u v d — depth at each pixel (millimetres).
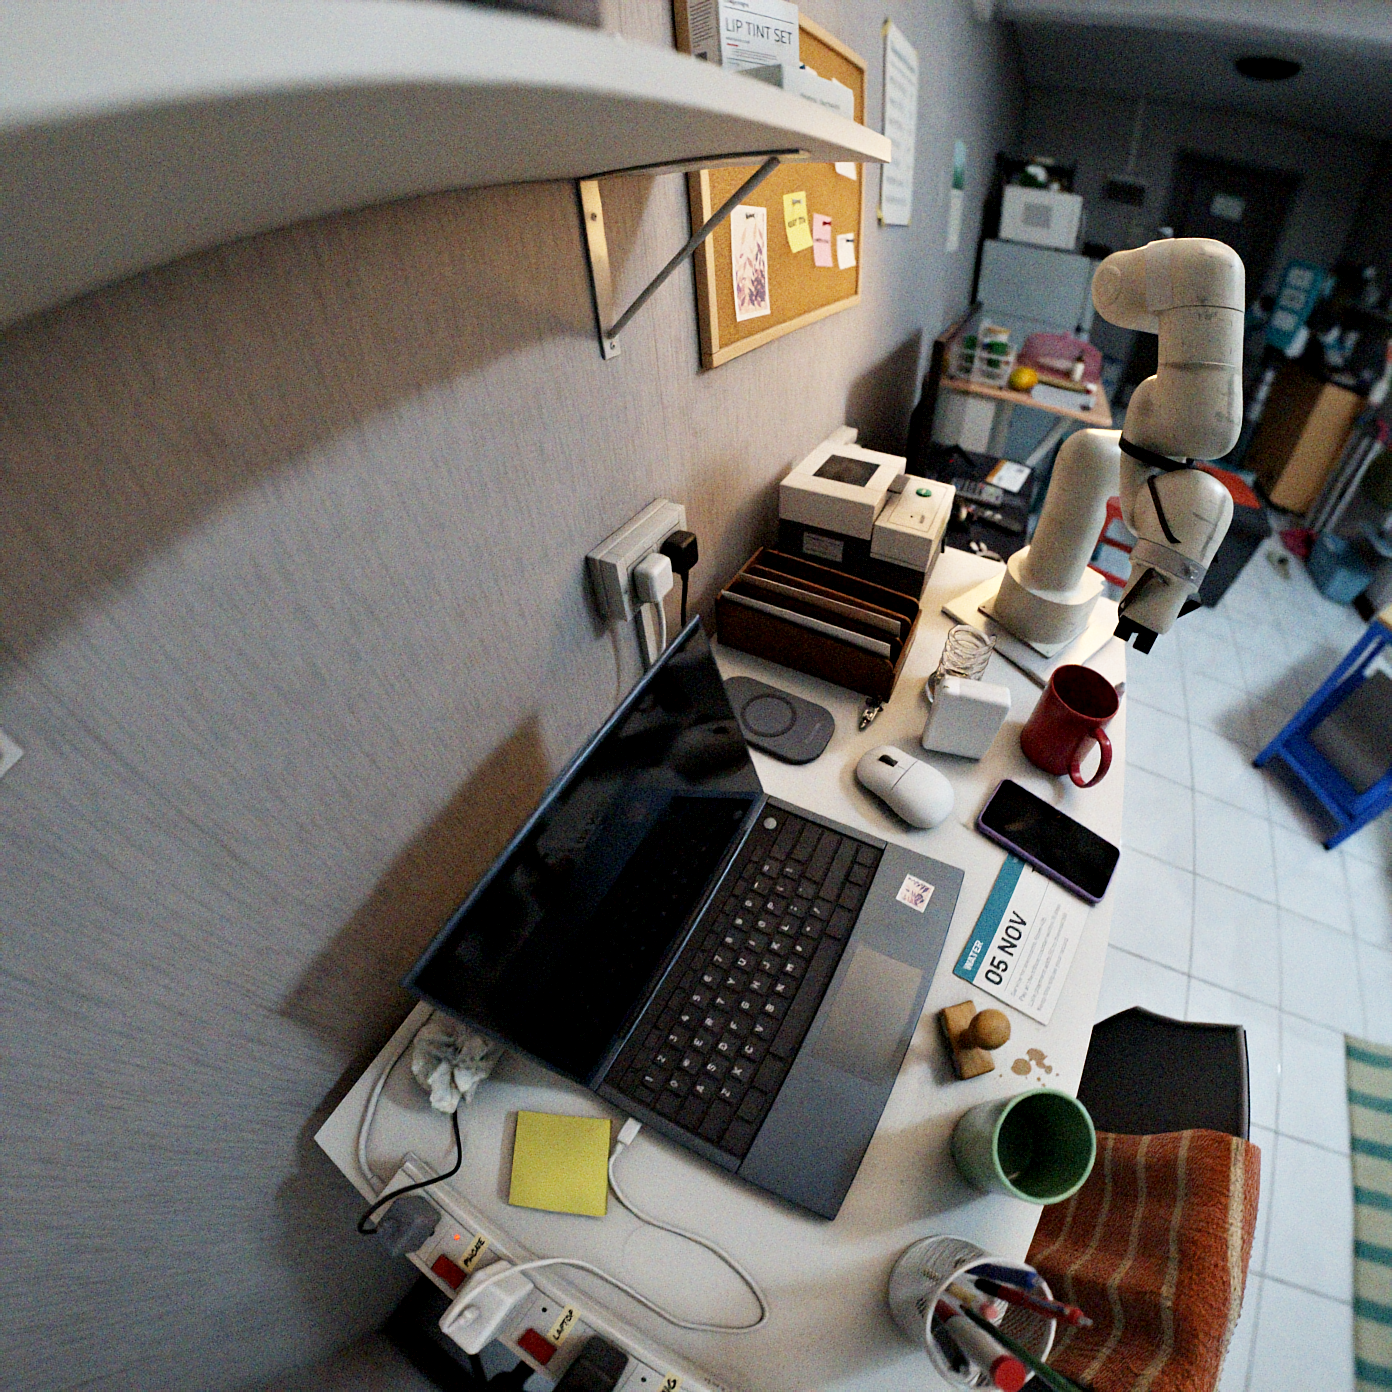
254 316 194
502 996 298
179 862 247
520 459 394
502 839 538
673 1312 265
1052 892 457
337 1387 409
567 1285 272
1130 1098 383
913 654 690
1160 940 1025
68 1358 162
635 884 394
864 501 677
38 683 161
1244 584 1920
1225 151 1935
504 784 514
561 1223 312
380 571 324
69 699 176
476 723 454
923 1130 340
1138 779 1334
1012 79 1800
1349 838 1066
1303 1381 365
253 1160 322
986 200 1899
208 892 267
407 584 347
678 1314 264
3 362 111
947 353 889
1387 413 1585
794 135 196
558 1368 219
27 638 152
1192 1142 273
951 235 1424
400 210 228
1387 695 1112
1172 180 2253
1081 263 1728
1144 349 3177
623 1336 237
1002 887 469
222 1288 293
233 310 184
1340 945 884
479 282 296
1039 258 1815
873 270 901
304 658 295
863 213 728
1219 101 1682
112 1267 201
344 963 387
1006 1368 150
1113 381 3282
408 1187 257
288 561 266
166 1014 246
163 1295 237
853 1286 268
